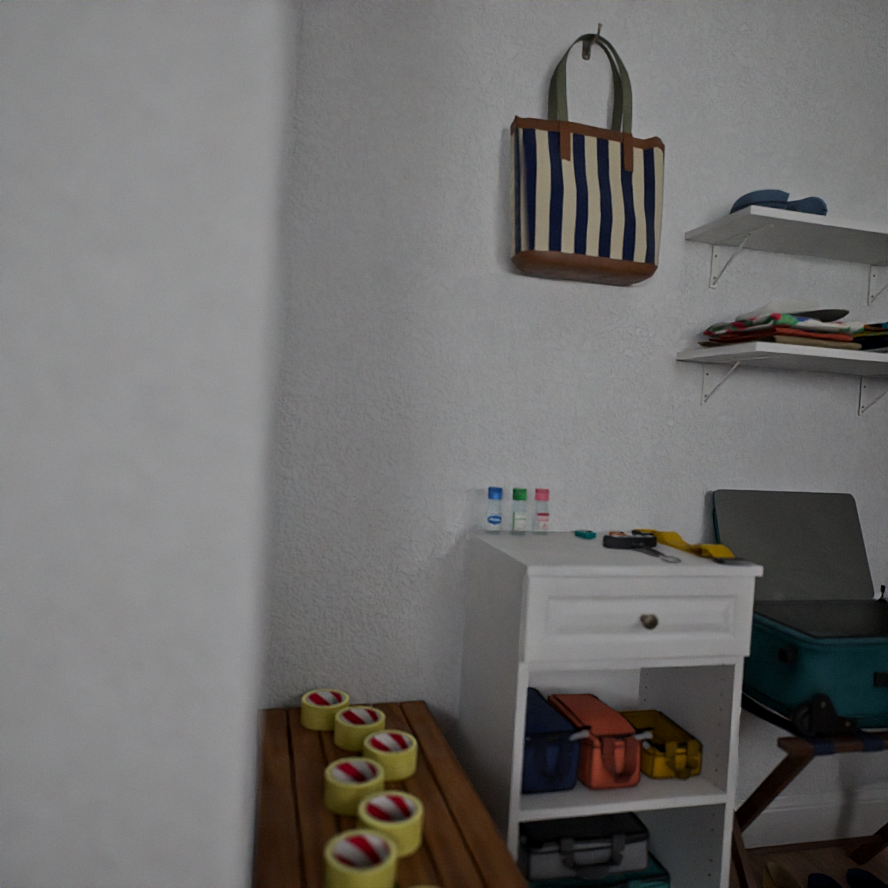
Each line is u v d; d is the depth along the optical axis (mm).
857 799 2011
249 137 481
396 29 1589
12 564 458
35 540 461
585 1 1698
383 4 1579
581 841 1462
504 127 1663
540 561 1345
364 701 1649
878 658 1475
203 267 478
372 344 1611
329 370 1590
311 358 1578
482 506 1698
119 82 460
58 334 458
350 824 1149
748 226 1650
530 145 1582
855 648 1456
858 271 1935
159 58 465
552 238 1574
